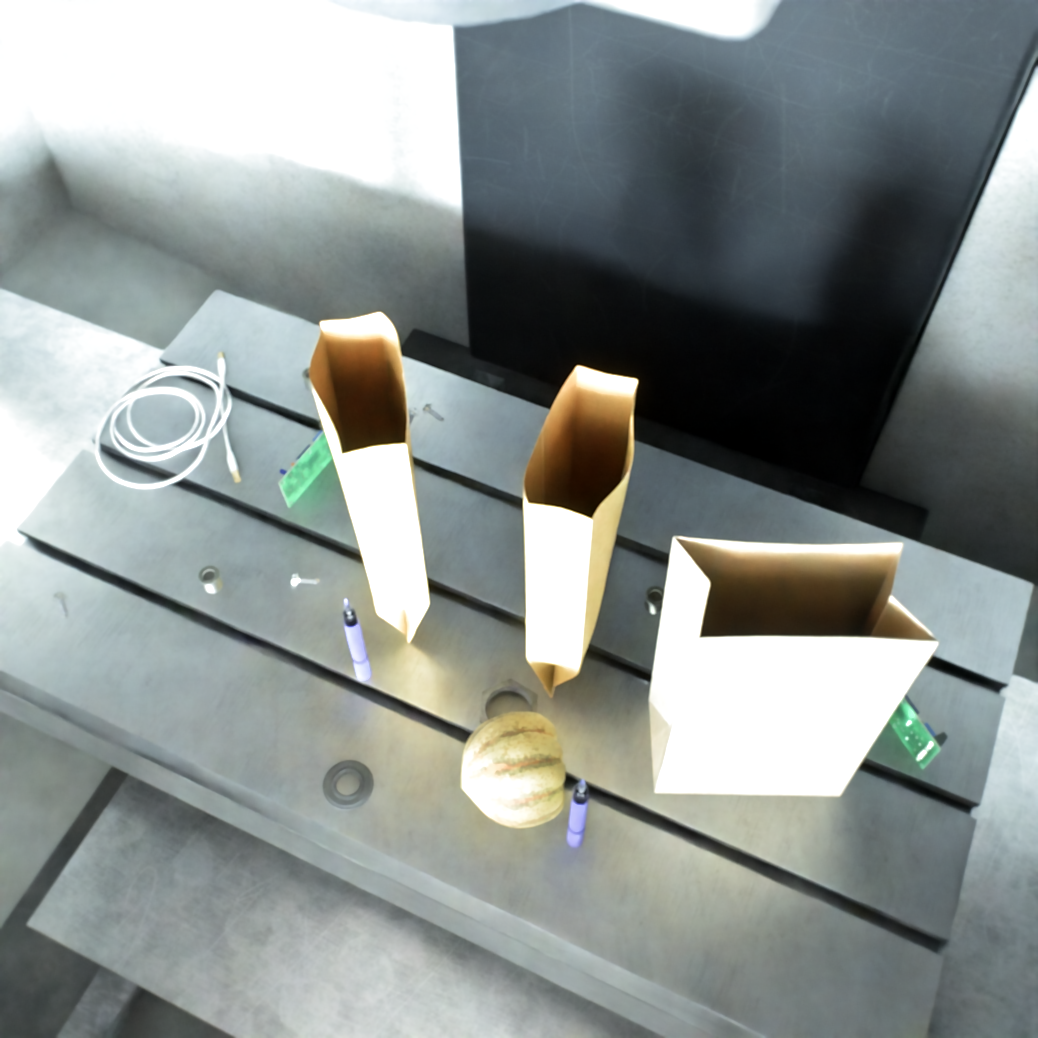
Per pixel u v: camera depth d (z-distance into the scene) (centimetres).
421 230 156.2
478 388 125.5
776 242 128.5
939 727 103.2
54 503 116.9
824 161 117.8
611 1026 112.9
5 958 122.5
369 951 115.5
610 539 88.0
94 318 178.7
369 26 132.9
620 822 98.3
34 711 114.2
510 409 123.9
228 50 145.8
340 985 113.7
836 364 138.8
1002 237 118.2
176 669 106.4
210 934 117.3
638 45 116.8
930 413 141.5
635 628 108.9
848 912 96.3
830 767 94.5
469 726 103.3
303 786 100.1
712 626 92.5
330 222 163.3
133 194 178.8
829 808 99.0
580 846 97.1
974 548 157.2
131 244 187.1
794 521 115.7
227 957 115.9
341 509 116.5
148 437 121.7
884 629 81.7
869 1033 88.9
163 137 164.8
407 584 99.4
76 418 139.3
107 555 113.4
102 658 107.1
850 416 144.6
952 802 101.7
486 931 102.3
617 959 92.0
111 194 181.4
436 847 97.1
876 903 94.5
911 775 100.7
